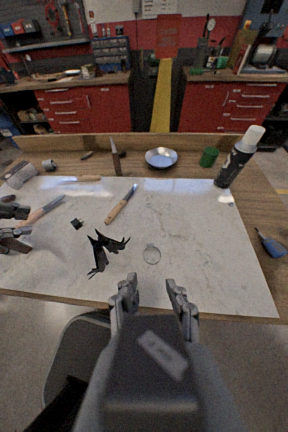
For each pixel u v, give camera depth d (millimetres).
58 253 372
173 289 151
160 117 1561
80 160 627
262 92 1418
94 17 1365
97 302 305
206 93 1484
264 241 350
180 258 350
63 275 338
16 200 496
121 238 389
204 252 356
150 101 2094
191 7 1326
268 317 274
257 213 420
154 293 308
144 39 1553
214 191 476
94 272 340
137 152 642
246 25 1312
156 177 535
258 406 700
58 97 1629
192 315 109
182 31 1474
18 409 727
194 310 112
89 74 1451
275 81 1304
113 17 1426
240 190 478
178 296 135
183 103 1586
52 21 1449
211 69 1374
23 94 1993
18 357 860
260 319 273
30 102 2128
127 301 125
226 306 287
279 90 1383
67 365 656
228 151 609
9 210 278
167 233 392
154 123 1657
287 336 860
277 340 853
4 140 2700
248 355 823
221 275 322
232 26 1402
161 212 435
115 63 1617
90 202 472
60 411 454
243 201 449
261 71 1328
